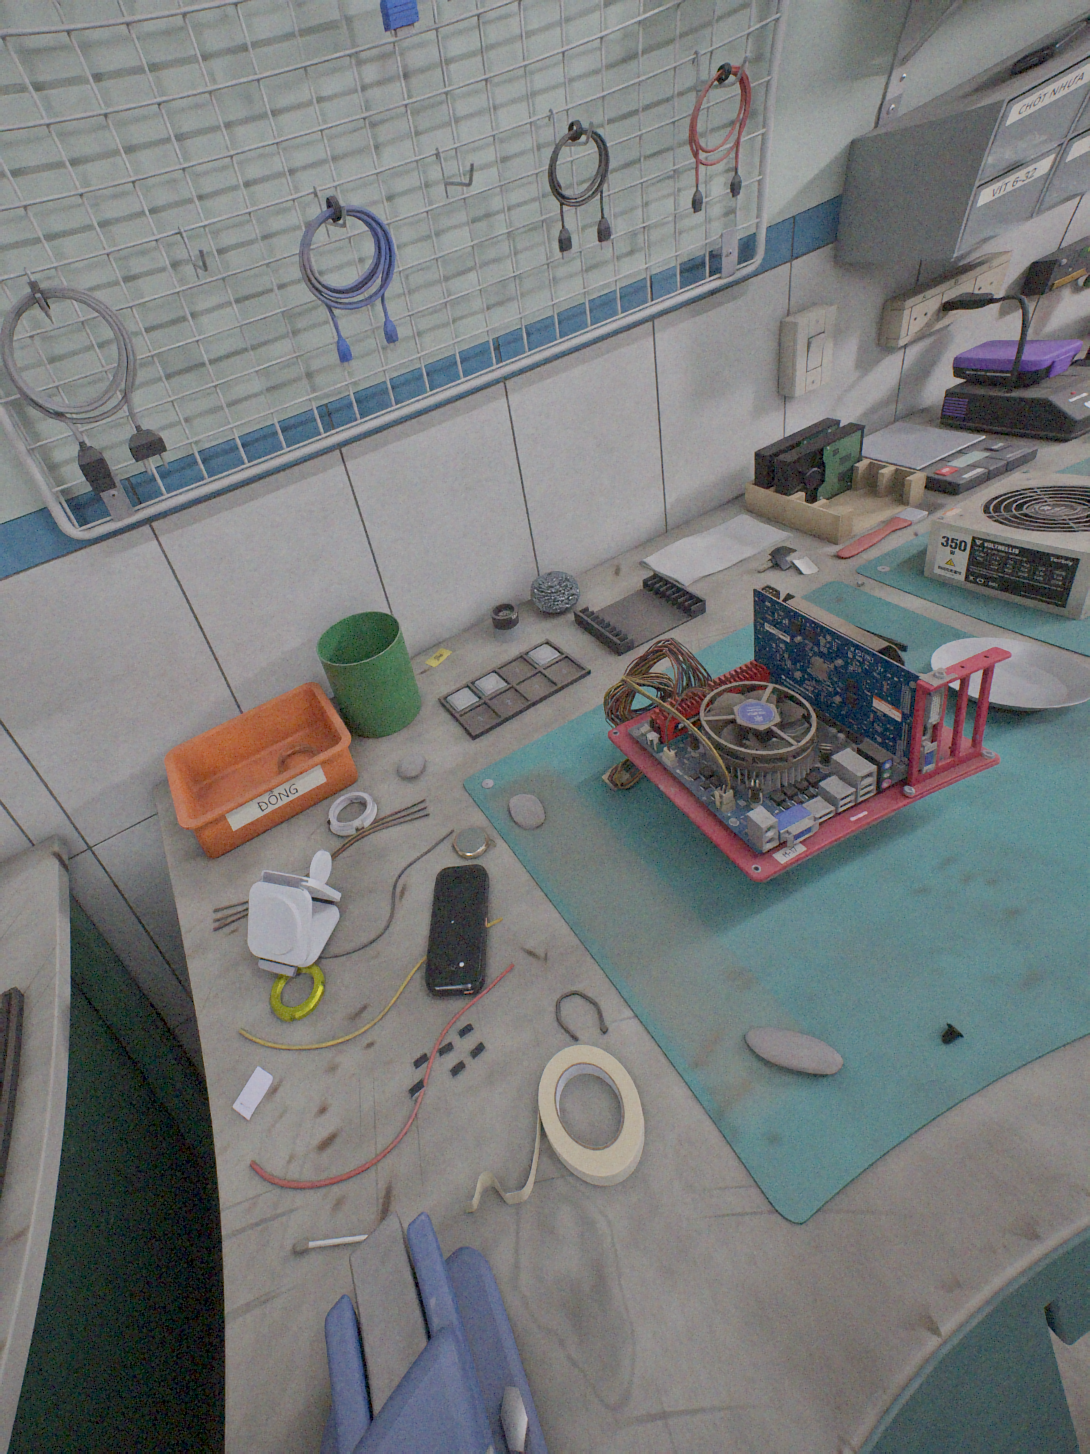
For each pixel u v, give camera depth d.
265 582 0.993
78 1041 0.991
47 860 0.970
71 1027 0.985
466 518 1.089
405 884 0.808
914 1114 0.579
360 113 0.827
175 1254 1.104
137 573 0.917
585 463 1.142
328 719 0.987
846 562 1.087
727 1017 0.634
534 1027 0.660
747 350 1.188
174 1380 1.044
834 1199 0.555
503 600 1.180
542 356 1.008
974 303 1.245
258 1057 0.698
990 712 0.827
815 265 1.178
